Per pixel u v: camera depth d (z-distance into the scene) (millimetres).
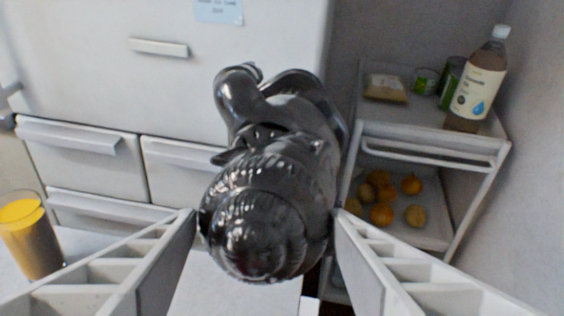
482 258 1006
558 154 757
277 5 546
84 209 853
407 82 1196
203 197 135
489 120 999
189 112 685
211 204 133
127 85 674
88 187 858
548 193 769
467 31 1168
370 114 1024
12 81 715
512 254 865
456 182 1279
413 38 1208
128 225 916
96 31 622
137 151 768
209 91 652
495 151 905
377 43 1238
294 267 125
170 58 627
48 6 610
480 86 856
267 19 560
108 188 848
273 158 136
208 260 654
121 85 677
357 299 100
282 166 130
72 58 661
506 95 1020
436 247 1115
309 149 166
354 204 1197
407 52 1238
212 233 124
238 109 179
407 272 92
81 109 726
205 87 648
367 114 1023
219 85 183
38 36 647
